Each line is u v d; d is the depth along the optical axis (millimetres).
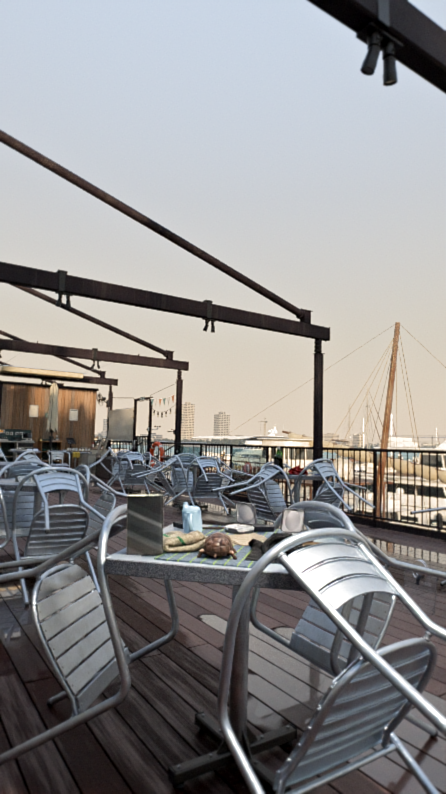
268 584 1352
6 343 9654
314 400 7838
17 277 5452
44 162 5696
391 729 1381
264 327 7291
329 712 1143
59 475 3649
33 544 3489
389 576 1371
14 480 3942
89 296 5905
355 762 1327
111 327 10844
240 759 1240
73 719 1453
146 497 1522
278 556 1311
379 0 1932
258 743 1685
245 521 1960
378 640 1785
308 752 1191
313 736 1111
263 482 5555
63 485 3567
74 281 5797
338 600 1224
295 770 1233
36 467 4296
